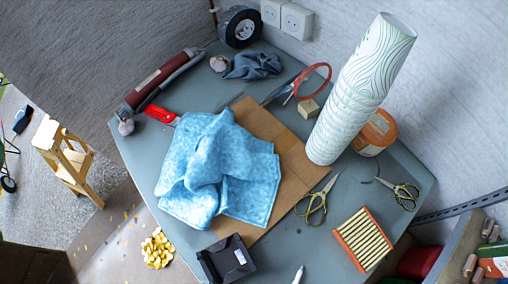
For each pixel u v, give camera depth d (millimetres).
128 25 468
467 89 261
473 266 303
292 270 405
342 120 317
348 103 285
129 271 1134
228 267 400
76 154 1054
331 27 412
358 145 461
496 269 262
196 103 535
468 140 325
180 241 419
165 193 415
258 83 557
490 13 130
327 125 356
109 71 541
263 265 407
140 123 518
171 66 527
